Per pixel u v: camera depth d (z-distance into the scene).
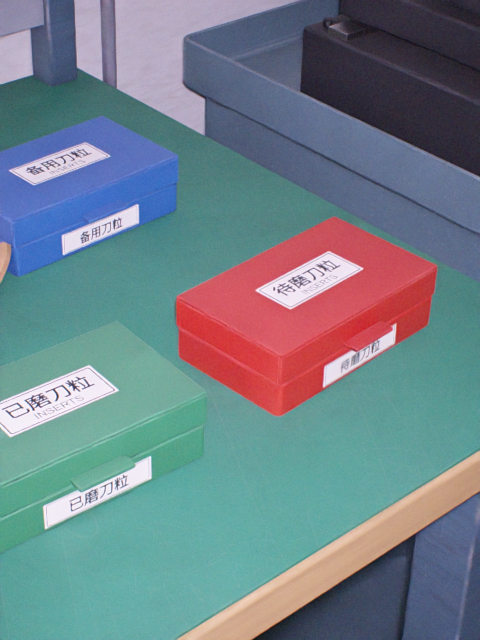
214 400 0.843
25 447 0.726
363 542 0.759
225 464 0.793
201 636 0.689
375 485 0.781
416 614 1.001
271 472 0.788
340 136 1.180
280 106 1.226
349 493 0.774
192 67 1.303
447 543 0.944
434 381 0.867
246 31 1.354
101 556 0.726
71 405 0.757
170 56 1.382
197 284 0.954
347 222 1.033
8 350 0.882
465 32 1.138
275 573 0.720
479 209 1.087
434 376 0.871
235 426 0.823
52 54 1.204
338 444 0.811
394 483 0.783
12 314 0.917
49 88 1.220
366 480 0.784
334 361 0.848
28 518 0.726
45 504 0.729
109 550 0.730
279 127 1.237
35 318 0.913
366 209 1.233
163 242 1.001
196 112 1.442
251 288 0.864
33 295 0.937
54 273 0.961
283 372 0.812
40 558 0.724
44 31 1.195
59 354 0.798
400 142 1.128
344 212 1.046
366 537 0.759
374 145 1.152
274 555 0.731
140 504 0.762
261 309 0.844
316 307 0.848
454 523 0.931
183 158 1.114
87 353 0.800
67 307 0.926
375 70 1.191
